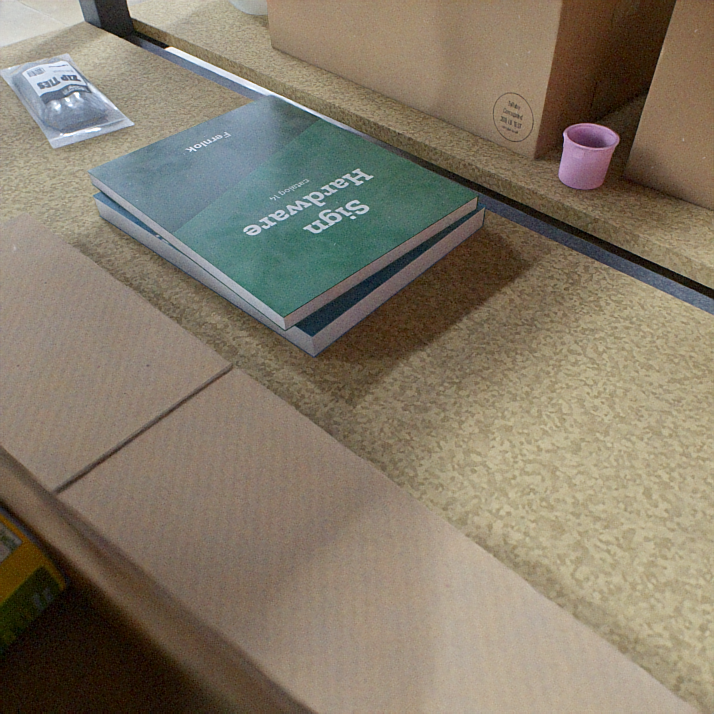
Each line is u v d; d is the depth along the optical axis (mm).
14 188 654
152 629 230
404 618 323
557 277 544
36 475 385
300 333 480
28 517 259
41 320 479
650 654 337
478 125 698
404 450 427
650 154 612
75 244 588
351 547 349
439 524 358
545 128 654
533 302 523
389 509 364
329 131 648
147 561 346
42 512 227
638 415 443
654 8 687
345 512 364
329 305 493
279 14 837
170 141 640
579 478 410
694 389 458
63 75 767
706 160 582
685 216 600
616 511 394
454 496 403
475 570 339
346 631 319
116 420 412
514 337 497
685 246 569
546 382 465
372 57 760
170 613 188
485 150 687
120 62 860
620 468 415
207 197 571
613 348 487
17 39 1448
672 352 483
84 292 500
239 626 322
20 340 465
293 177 591
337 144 630
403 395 459
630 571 368
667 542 379
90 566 232
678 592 359
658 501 398
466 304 523
